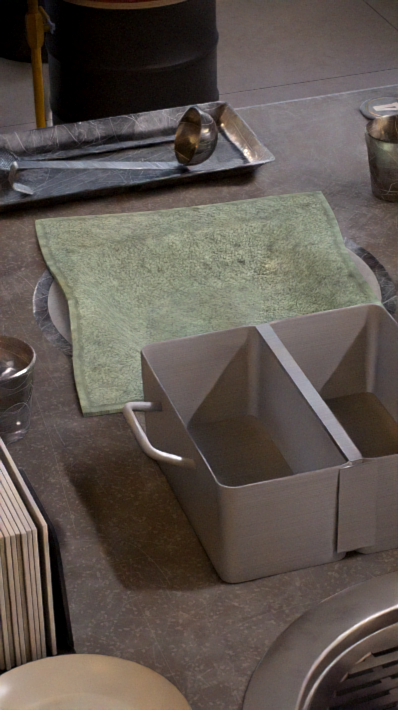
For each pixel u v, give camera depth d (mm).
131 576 1451
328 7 4520
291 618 1404
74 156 2096
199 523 1473
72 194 1985
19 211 1992
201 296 1889
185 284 1902
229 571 1434
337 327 1621
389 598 1418
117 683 1328
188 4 3512
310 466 1518
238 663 1361
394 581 1435
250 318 1850
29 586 1319
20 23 4207
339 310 1614
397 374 1605
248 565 1433
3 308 1814
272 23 4436
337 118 2184
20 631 1337
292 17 4467
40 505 1373
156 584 1442
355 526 1445
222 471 1564
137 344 1778
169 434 1513
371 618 1399
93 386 1681
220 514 1407
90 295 1823
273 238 1938
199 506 1462
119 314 1835
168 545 1484
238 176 2056
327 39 4344
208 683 1343
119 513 1522
